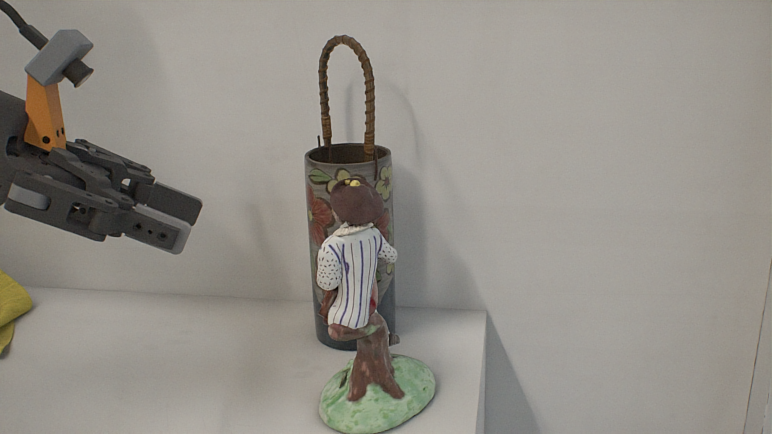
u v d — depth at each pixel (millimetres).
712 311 677
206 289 760
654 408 720
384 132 671
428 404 565
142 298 757
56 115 486
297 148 691
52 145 480
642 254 670
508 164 662
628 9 602
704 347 690
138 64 689
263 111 684
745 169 629
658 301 682
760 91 606
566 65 625
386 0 631
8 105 467
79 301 755
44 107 472
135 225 468
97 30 684
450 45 635
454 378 599
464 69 640
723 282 666
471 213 684
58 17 687
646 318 690
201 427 545
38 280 792
